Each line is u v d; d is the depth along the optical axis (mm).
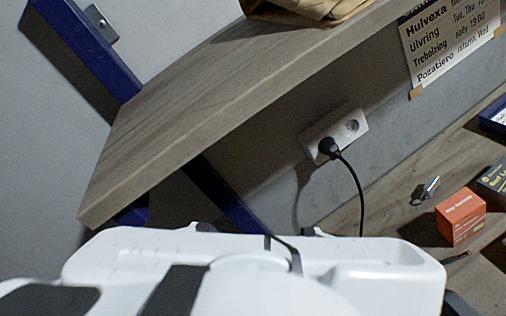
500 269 432
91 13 367
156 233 169
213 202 542
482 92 695
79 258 126
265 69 193
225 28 414
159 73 430
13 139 415
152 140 210
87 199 198
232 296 64
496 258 446
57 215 501
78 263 121
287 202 659
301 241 169
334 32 180
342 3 201
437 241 527
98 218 191
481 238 483
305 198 671
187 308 56
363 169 685
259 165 587
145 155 195
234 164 568
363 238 176
